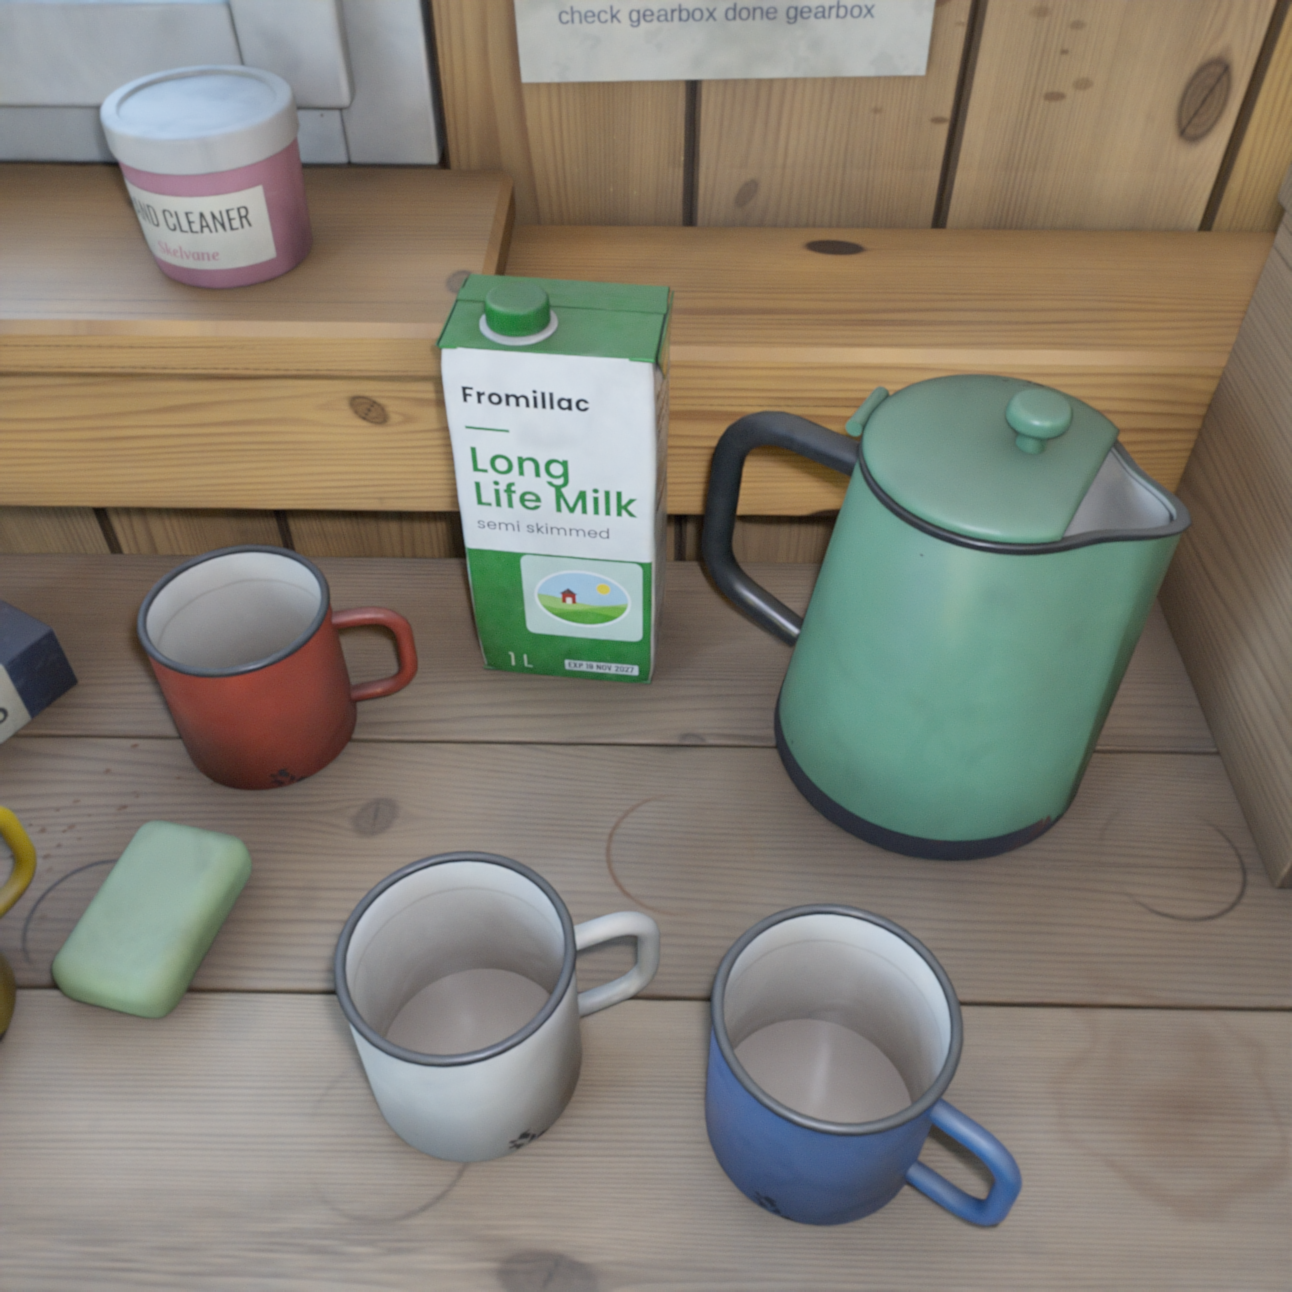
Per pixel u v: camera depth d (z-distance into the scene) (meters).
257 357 0.578
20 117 0.666
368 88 0.652
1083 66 0.641
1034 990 0.508
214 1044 0.491
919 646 0.485
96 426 0.649
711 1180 0.454
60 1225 0.443
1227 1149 0.462
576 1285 0.429
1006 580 0.456
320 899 0.538
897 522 0.465
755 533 0.872
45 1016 0.499
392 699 0.620
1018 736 0.506
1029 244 0.687
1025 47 0.635
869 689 0.511
